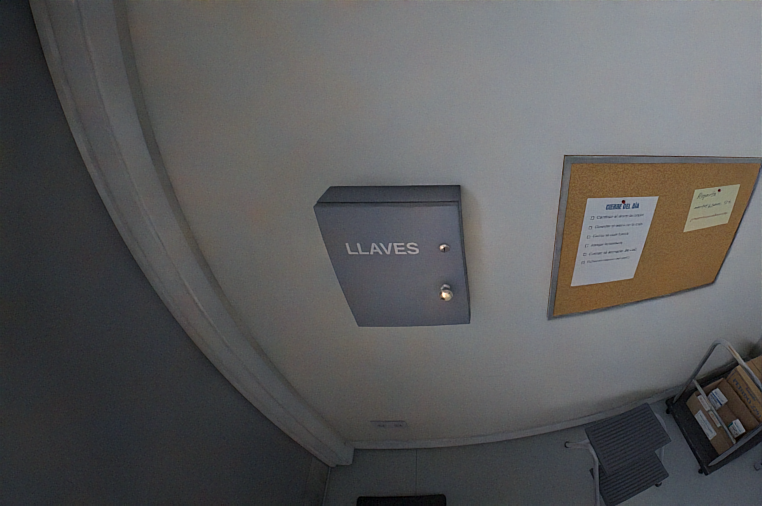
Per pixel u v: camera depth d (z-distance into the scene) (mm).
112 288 243
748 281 1181
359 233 500
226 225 469
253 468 460
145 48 272
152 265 337
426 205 523
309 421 734
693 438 1155
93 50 179
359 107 492
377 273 545
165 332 349
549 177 670
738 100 739
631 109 659
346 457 883
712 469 988
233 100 392
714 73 682
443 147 574
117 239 271
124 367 225
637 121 676
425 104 530
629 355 1130
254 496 410
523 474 1067
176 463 249
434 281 592
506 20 511
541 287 806
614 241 794
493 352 879
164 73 308
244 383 540
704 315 1177
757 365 1369
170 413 289
